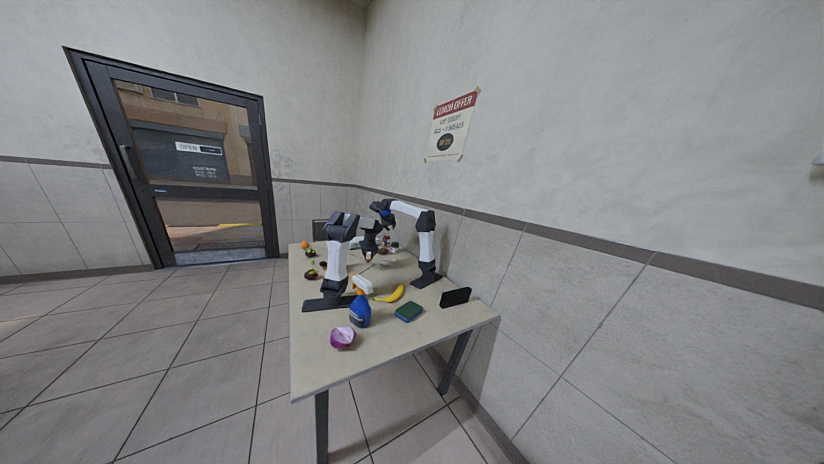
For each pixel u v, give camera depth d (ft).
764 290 1.142
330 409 2.986
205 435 2.564
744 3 1.139
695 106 1.295
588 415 1.888
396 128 4.759
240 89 5.352
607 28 1.617
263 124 5.941
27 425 2.489
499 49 2.418
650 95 1.450
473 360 3.103
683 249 1.370
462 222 3.119
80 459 2.260
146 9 4.216
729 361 1.249
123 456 2.316
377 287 2.933
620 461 1.715
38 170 4.418
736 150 1.186
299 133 6.372
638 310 1.568
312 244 4.405
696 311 1.341
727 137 1.208
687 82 1.315
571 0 1.802
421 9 3.660
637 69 1.495
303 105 6.123
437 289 3.050
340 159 7.279
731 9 1.173
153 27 4.345
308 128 6.429
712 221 1.269
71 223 4.952
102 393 2.895
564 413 2.061
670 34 1.360
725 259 1.239
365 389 3.319
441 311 2.528
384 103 5.232
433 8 3.381
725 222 1.231
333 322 2.151
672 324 1.430
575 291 1.914
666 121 1.397
